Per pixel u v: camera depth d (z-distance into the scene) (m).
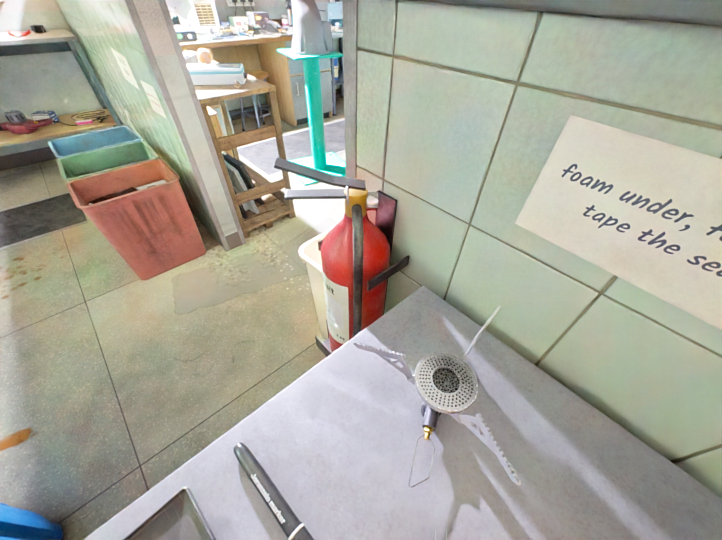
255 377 1.177
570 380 0.368
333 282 0.463
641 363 0.296
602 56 0.216
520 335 0.393
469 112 0.306
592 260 0.282
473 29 0.268
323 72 3.000
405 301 0.434
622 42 0.205
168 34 1.057
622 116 0.223
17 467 0.946
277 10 2.965
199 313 1.391
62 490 0.907
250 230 1.851
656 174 0.222
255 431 0.306
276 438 0.302
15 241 1.719
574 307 0.320
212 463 0.285
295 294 1.489
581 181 0.259
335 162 2.528
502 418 0.321
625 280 0.270
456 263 0.421
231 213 1.595
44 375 1.161
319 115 2.148
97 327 1.323
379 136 0.414
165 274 1.564
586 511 0.266
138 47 1.089
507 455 0.296
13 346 1.246
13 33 1.942
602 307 0.298
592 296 0.301
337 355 0.369
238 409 1.089
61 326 1.322
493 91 0.280
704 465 0.297
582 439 0.308
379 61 0.357
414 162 0.389
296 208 2.039
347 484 0.276
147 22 1.007
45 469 0.944
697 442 0.291
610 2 0.187
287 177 1.759
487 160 0.315
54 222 1.855
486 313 0.420
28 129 2.066
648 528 0.259
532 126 0.270
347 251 0.426
